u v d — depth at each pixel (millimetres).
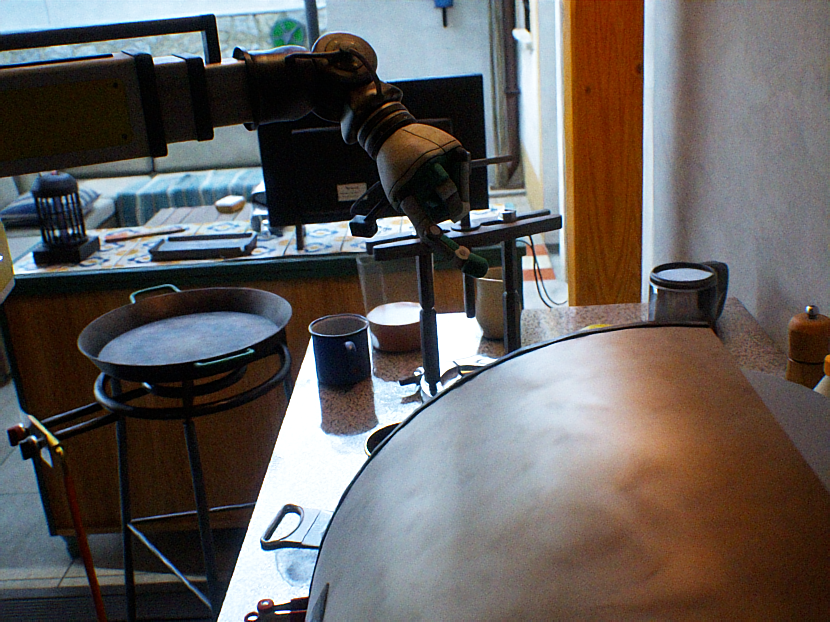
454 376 1348
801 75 1258
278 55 957
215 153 5486
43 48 10730
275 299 2003
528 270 4650
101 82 870
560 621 405
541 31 4675
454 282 2302
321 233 2476
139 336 1968
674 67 1954
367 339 1397
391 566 534
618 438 523
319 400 1349
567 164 2022
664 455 497
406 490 597
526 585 438
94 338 1911
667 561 417
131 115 890
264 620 880
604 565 427
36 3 10586
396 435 686
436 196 985
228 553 2589
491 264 2272
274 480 1149
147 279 2311
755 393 558
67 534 2564
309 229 2524
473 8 6034
